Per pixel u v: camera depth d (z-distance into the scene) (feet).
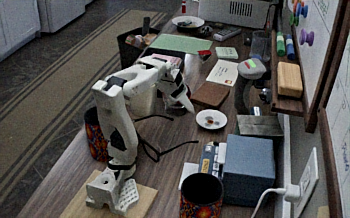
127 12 12.647
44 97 7.545
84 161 2.432
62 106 7.252
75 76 8.380
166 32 4.551
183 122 2.860
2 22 8.530
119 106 1.713
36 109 7.132
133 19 11.962
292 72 1.992
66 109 7.158
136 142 1.953
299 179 1.759
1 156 5.820
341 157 1.025
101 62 9.040
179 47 4.108
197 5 5.662
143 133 2.726
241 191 2.017
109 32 10.880
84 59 9.194
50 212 2.018
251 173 1.930
